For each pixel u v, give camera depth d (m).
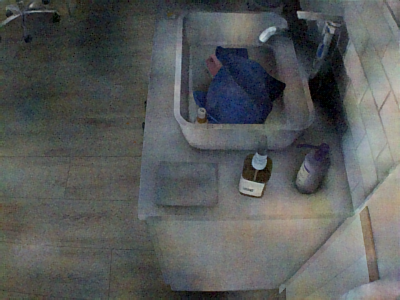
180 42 0.970
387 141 0.690
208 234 0.987
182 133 0.922
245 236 1.004
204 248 1.090
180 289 1.599
